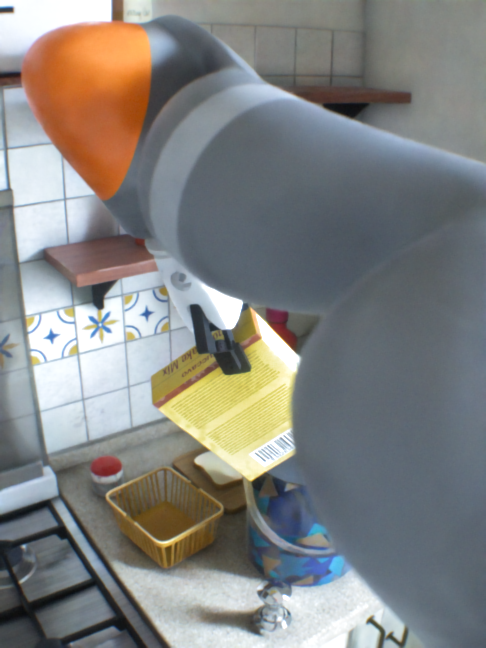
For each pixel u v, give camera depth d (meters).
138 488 1.133
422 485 0.222
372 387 0.233
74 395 1.246
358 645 1.090
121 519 1.075
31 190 1.059
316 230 0.347
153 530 1.118
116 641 0.905
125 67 0.479
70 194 1.103
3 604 0.954
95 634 0.914
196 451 1.321
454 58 1.181
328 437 0.245
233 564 1.050
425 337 0.229
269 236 0.351
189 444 1.375
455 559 0.232
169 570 1.032
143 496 1.144
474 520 0.227
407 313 0.239
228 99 0.378
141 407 1.351
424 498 0.223
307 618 0.942
